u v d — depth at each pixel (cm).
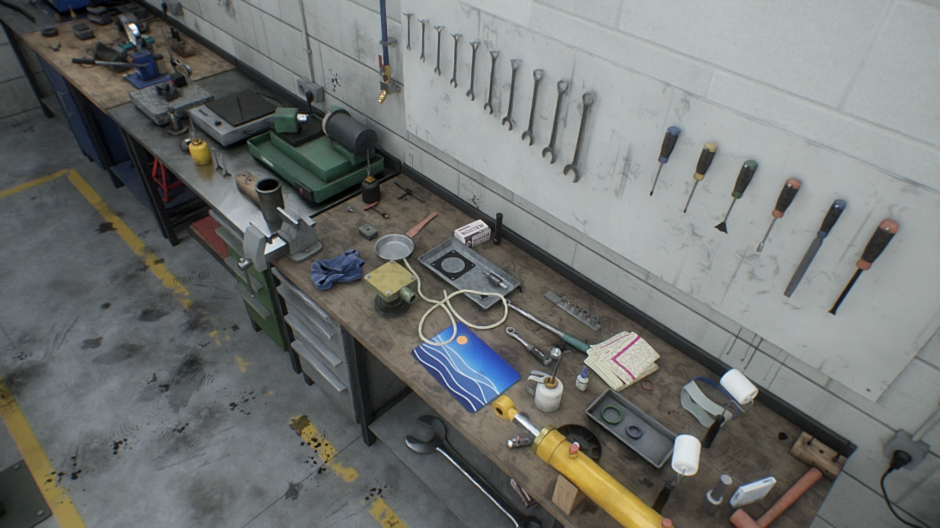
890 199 134.0
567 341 200.9
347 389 246.6
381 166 267.5
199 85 325.2
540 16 179.9
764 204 155.7
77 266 347.8
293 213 221.0
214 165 270.7
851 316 153.4
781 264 160.3
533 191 215.6
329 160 260.3
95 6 373.3
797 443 172.0
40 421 273.9
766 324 172.6
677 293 193.4
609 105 175.1
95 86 319.9
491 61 200.0
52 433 269.7
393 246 233.5
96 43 358.0
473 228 236.6
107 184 406.2
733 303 177.3
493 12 192.0
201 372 297.0
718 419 166.2
